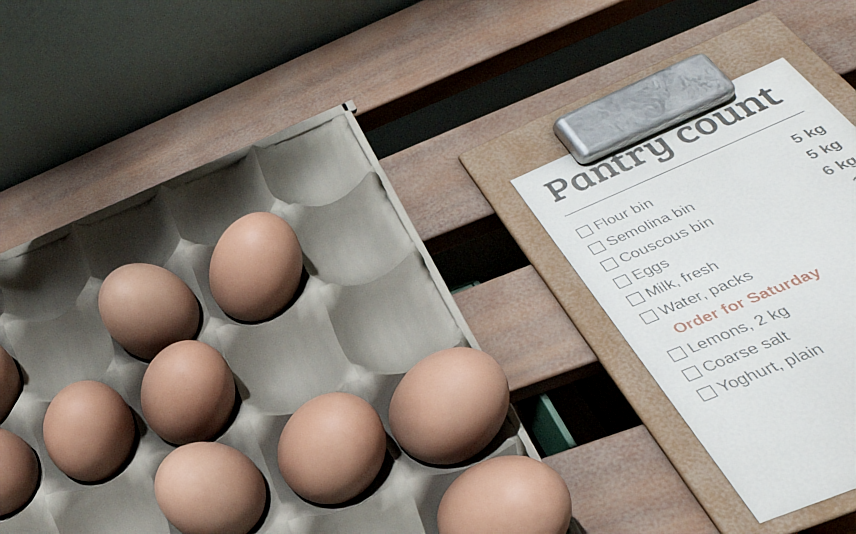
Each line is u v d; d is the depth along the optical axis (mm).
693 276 332
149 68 430
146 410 350
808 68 348
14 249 426
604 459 322
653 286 335
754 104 349
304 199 400
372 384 330
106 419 338
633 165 356
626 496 315
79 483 372
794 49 353
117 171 452
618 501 315
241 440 344
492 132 388
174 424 341
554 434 549
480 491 281
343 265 383
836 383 302
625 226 348
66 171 464
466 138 392
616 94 361
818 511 290
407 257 345
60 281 429
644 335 330
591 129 359
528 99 389
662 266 337
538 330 348
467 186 382
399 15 430
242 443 345
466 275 707
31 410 375
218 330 358
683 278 333
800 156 336
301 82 434
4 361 376
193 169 408
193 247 377
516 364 346
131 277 351
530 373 343
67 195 457
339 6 426
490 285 362
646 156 356
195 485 309
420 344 353
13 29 390
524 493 270
